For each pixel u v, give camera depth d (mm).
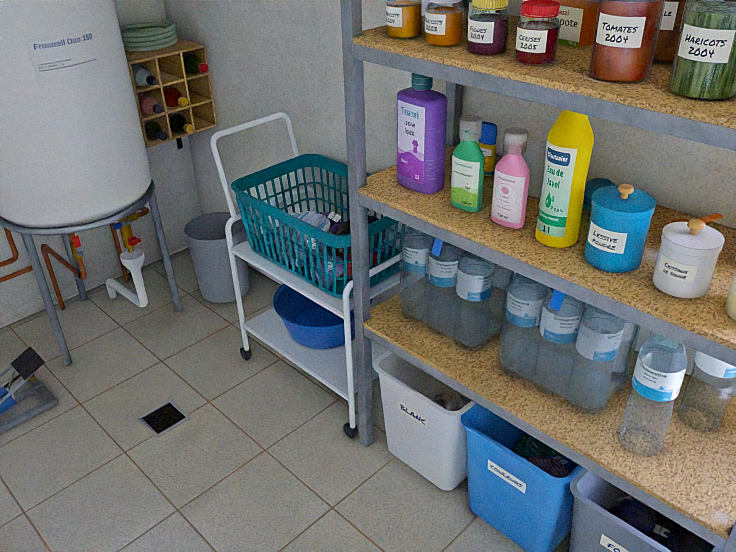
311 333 2082
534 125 1597
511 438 1898
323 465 1963
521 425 1477
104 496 1888
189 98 2505
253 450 2019
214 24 2382
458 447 1768
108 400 2222
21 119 1881
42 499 1885
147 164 2261
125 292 2583
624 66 1047
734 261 1244
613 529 1422
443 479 1843
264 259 2048
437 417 1721
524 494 1597
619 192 1211
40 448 2049
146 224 2873
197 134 2788
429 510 1820
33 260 2149
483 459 1656
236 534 1772
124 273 2819
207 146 2768
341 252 1896
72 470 1972
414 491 1875
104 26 1935
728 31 924
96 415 2164
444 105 1428
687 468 1327
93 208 2080
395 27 1344
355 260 1674
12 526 1811
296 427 2096
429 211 1447
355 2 1344
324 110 2135
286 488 1896
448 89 1694
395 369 1915
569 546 1716
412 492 1872
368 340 1813
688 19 957
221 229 2742
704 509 1245
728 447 1371
